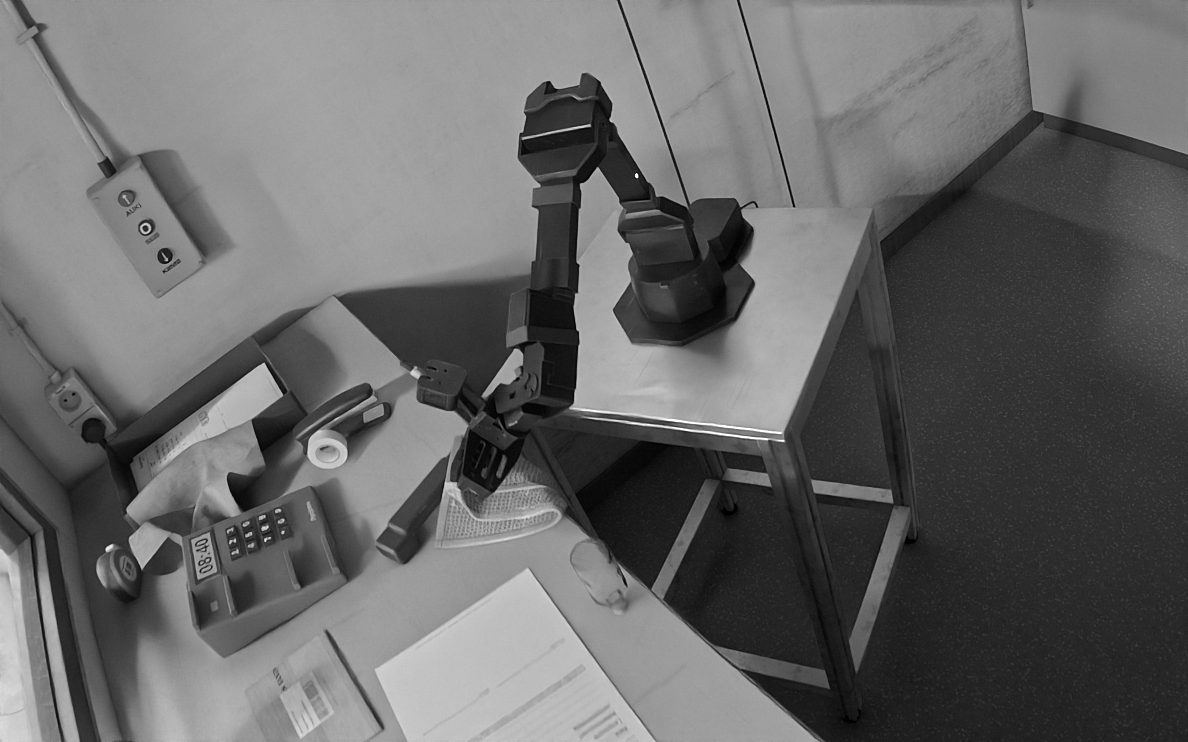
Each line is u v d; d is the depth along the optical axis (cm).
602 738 80.0
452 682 90.6
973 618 166.2
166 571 119.8
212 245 149.4
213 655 105.0
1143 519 165.3
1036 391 201.9
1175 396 183.5
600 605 92.0
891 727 156.1
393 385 135.5
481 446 99.5
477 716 86.4
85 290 138.9
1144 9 211.1
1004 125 270.9
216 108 140.7
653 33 183.7
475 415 96.7
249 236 152.8
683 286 125.9
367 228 165.3
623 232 127.2
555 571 97.6
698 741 76.5
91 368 144.3
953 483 192.4
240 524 115.4
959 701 154.4
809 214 139.8
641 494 224.4
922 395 215.0
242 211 150.3
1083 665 148.6
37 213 129.3
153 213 135.3
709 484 200.5
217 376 151.0
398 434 125.9
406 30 154.2
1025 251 239.1
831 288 124.6
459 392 94.9
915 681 161.3
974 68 250.9
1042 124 281.9
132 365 148.6
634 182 115.7
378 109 157.3
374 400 128.0
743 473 199.4
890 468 170.8
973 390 209.9
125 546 129.1
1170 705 134.3
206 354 156.2
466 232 177.6
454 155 169.6
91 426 141.3
